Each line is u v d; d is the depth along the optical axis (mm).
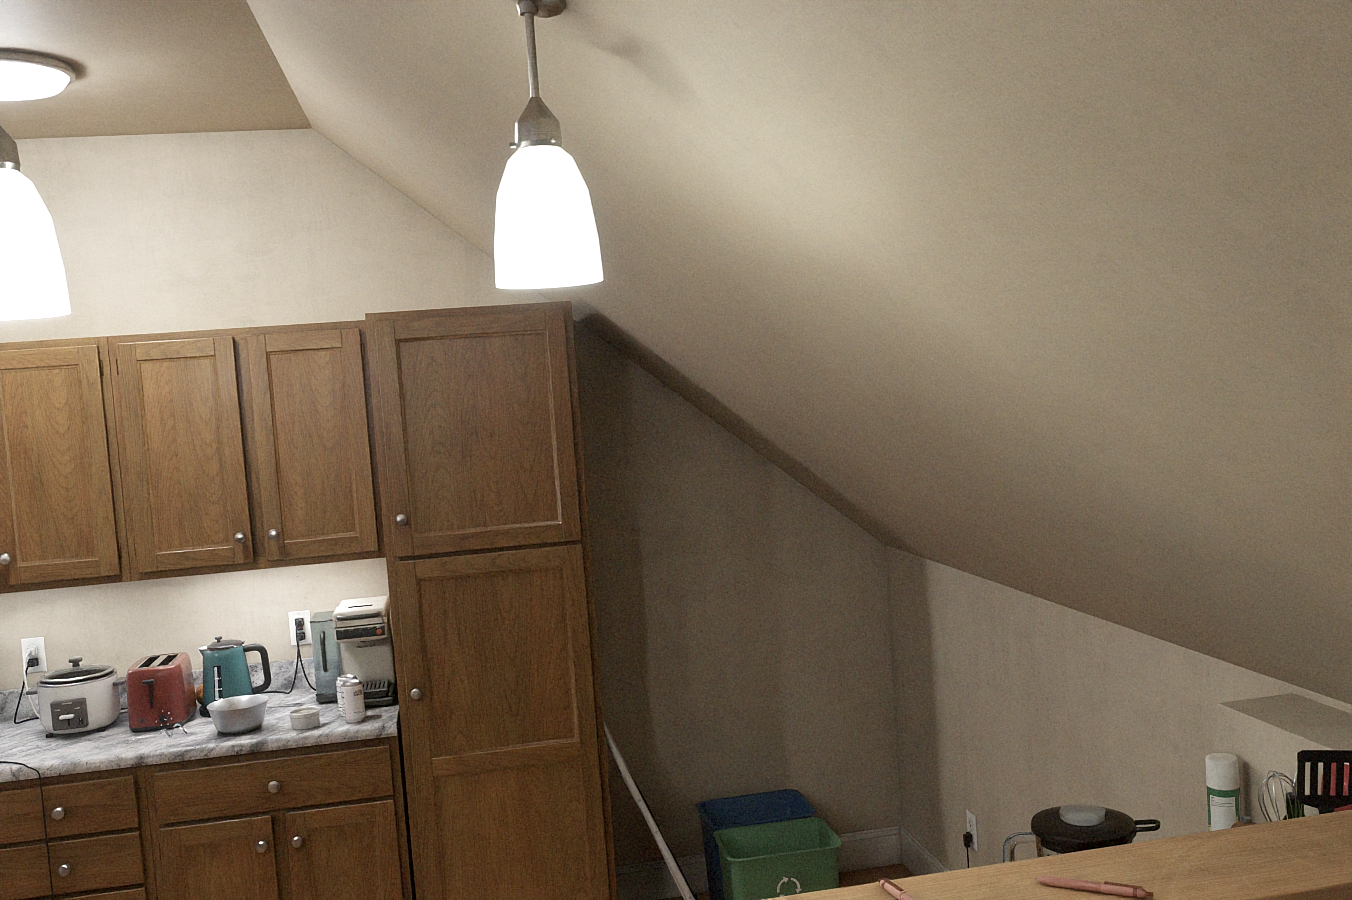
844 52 1153
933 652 4225
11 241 1369
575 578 3785
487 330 3704
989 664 3774
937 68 1068
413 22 2057
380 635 3898
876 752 4657
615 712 4469
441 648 3727
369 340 3664
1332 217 896
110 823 3570
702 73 1433
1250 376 1232
